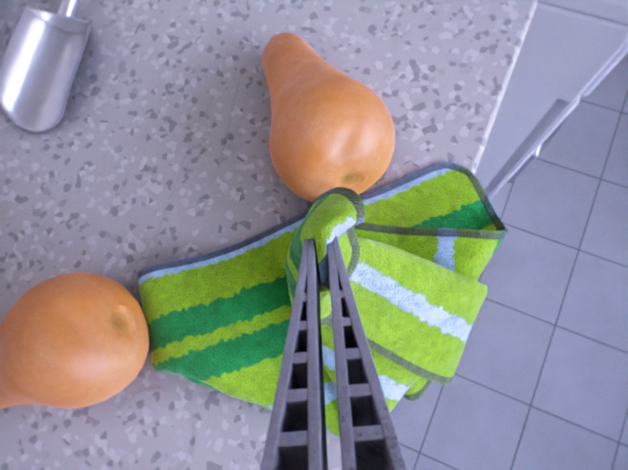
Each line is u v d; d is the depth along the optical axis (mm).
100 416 253
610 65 374
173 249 271
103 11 316
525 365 1052
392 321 208
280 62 250
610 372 1031
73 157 292
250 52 297
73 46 309
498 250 1118
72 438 251
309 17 299
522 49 390
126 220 278
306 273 144
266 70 263
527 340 1064
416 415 1051
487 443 1023
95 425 252
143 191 282
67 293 208
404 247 240
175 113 292
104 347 208
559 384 1036
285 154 218
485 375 1056
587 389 1028
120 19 313
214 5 308
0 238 284
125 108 296
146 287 250
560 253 1102
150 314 245
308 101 211
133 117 294
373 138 214
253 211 271
